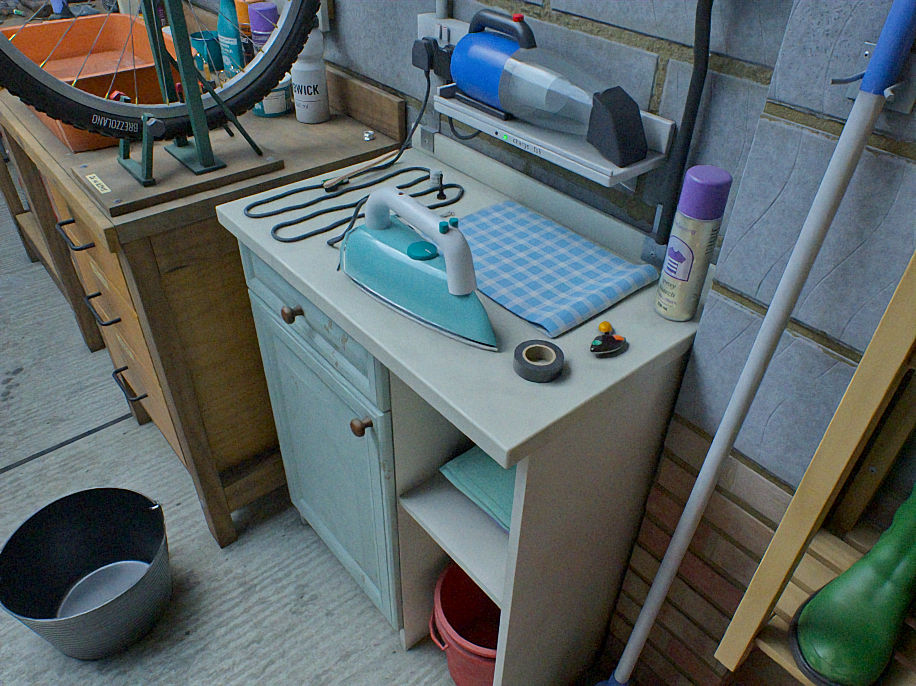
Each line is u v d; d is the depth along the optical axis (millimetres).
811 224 684
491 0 1100
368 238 958
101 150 1362
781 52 688
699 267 887
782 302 731
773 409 862
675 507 1080
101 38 1638
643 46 923
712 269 958
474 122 1054
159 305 1258
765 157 742
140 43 1604
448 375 843
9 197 2543
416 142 1384
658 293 943
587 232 1116
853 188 684
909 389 792
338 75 1498
